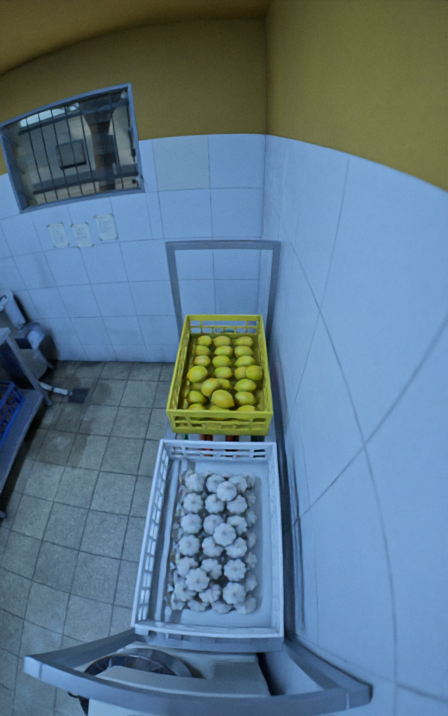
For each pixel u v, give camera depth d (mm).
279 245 1006
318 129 500
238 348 1158
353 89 300
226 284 2042
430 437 219
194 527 647
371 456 338
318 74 419
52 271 2006
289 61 609
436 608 140
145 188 1566
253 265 1918
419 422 240
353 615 282
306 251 691
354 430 402
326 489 502
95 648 317
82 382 2524
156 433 2121
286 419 953
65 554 1435
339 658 267
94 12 576
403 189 245
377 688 147
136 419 2219
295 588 606
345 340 453
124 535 1559
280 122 898
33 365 2296
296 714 144
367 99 272
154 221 1723
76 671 195
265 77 1068
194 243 1024
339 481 441
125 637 449
